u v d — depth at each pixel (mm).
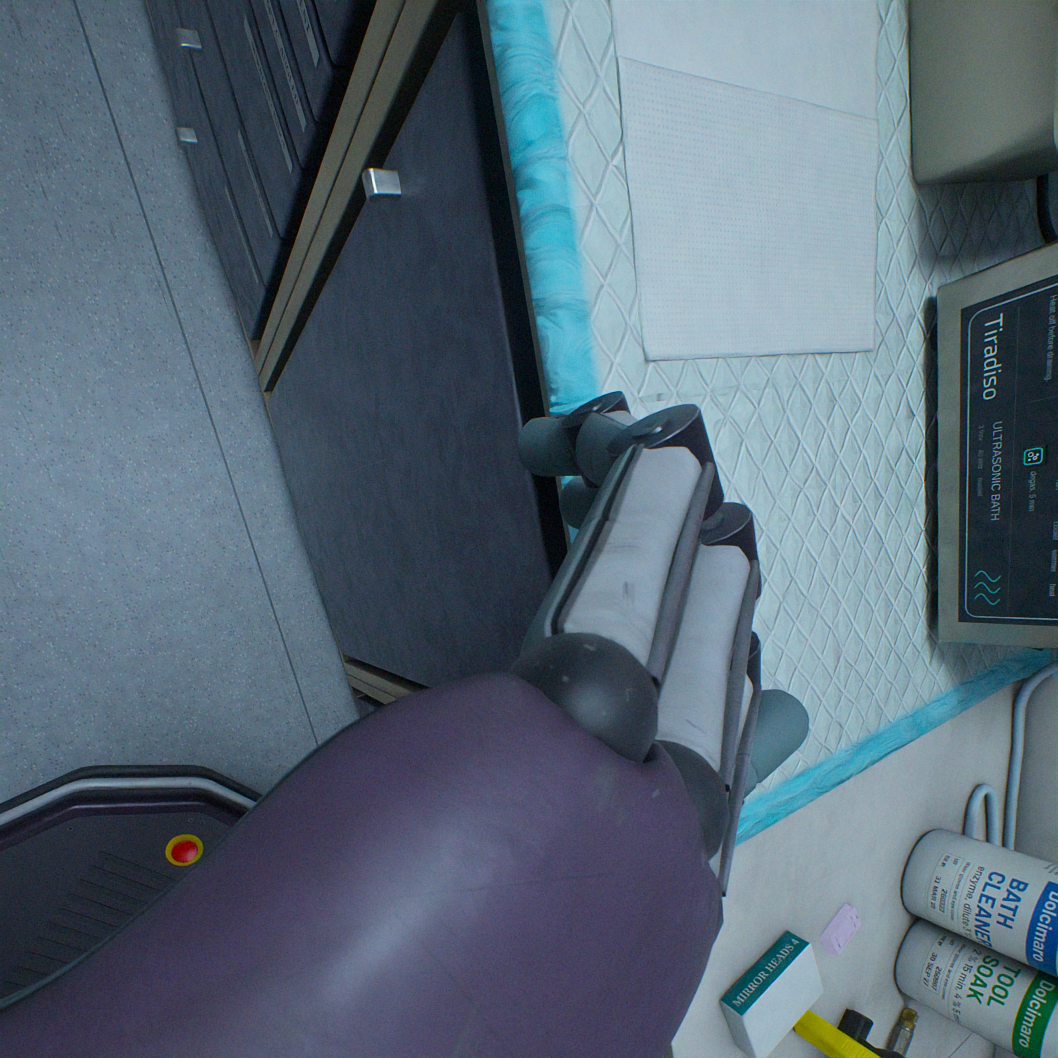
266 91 523
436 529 505
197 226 930
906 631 484
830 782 469
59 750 961
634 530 74
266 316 819
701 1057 453
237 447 1008
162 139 891
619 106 281
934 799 564
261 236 677
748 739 104
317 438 728
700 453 89
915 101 374
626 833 51
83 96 841
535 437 133
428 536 524
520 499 377
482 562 452
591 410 117
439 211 360
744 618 93
